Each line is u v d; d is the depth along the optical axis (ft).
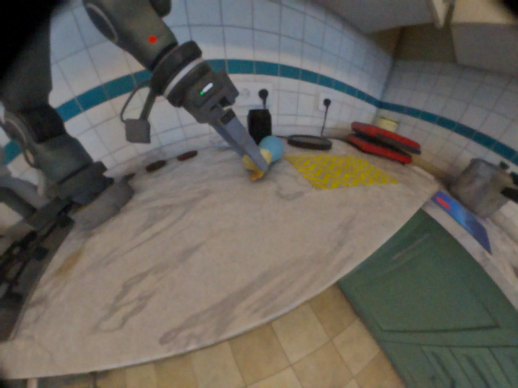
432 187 0.980
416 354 1.031
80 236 0.372
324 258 0.390
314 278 0.347
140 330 0.204
